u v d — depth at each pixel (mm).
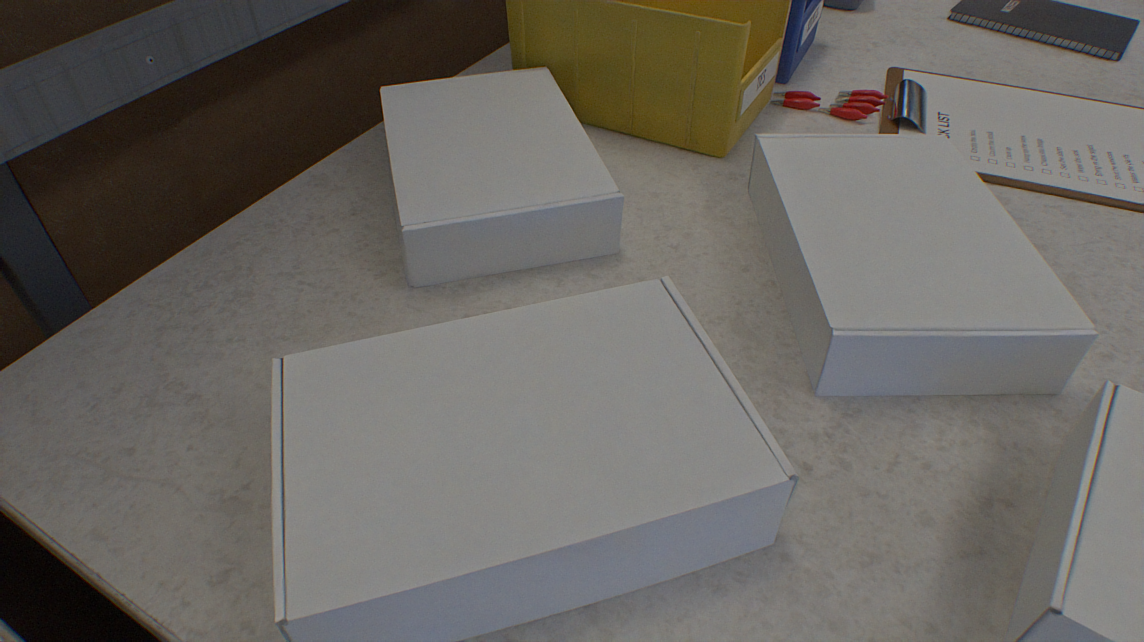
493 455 345
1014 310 417
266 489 395
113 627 715
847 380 430
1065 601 285
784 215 501
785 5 677
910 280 439
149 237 614
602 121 692
